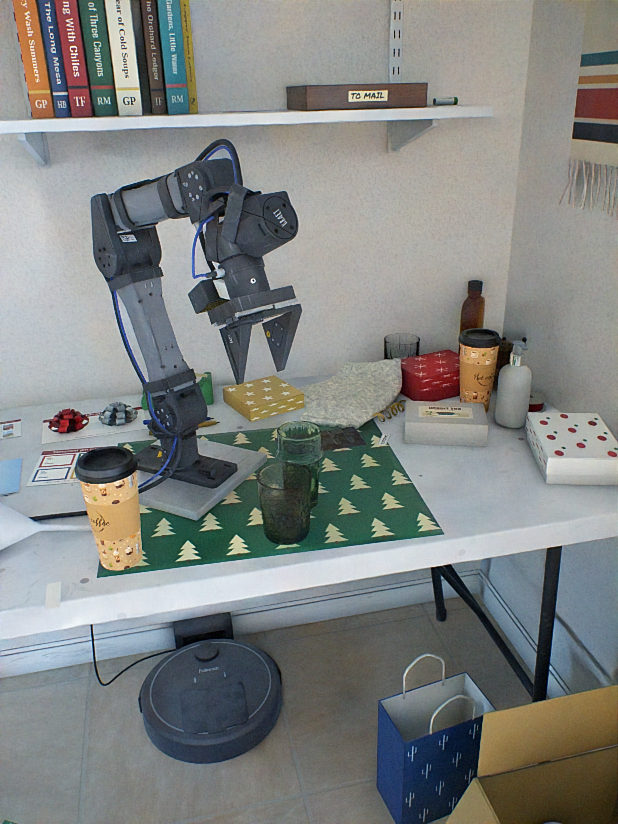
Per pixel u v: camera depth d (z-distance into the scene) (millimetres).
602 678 1480
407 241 1583
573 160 1345
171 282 1500
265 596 1893
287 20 1351
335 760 1552
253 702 1593
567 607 1584
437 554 1034
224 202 872
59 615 928
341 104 1211
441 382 1470
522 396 1327
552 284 1492
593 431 1223
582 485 1160
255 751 1578
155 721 1553
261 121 1170
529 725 1185
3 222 1379
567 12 1334
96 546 1034
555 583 1251
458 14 1416
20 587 951
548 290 1509
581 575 1513
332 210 1517
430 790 1374
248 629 1914
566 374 1479
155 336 1106
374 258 1582
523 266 1599
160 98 1208
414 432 1299
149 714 1571
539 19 1426
